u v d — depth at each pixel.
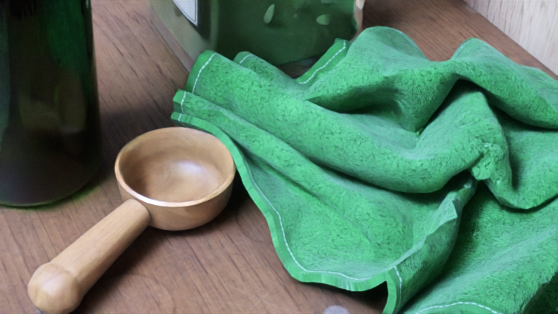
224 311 0.425
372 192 0.470
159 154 0.485
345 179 0.488
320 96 0.486
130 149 0.468
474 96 0.476
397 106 0.497
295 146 0.470
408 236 0.453
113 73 0.560
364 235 0.455
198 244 0.456
